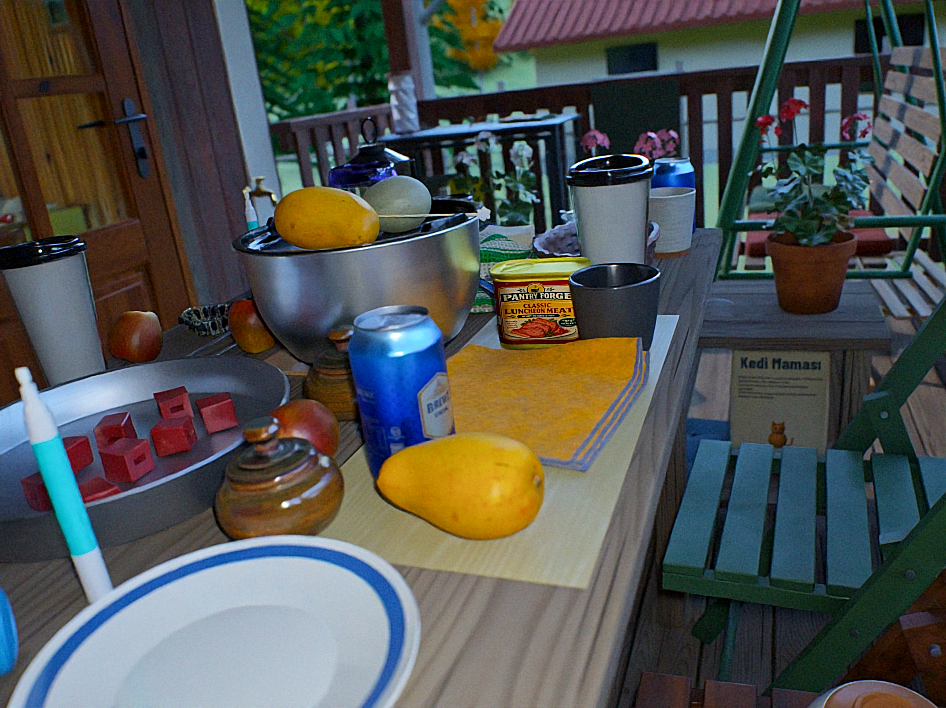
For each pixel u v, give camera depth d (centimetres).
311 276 66.3
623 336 68.0
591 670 35.4
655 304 68.3
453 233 69.5
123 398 75.1
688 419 178.4
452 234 69.4
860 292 150.6
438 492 44.4
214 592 42.7
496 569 43.5
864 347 128.4
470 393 66.6
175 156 233.4
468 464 43.9
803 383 148.4
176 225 234.3
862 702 58.7
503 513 42.8
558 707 33.5
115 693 36.3
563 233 103.7
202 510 53.1
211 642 39.3
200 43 244.8
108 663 37.9
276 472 45.9
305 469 47.0
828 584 82.5
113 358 91.9
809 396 148.9
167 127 229.8
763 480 104.2
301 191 72.2
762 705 69.7
